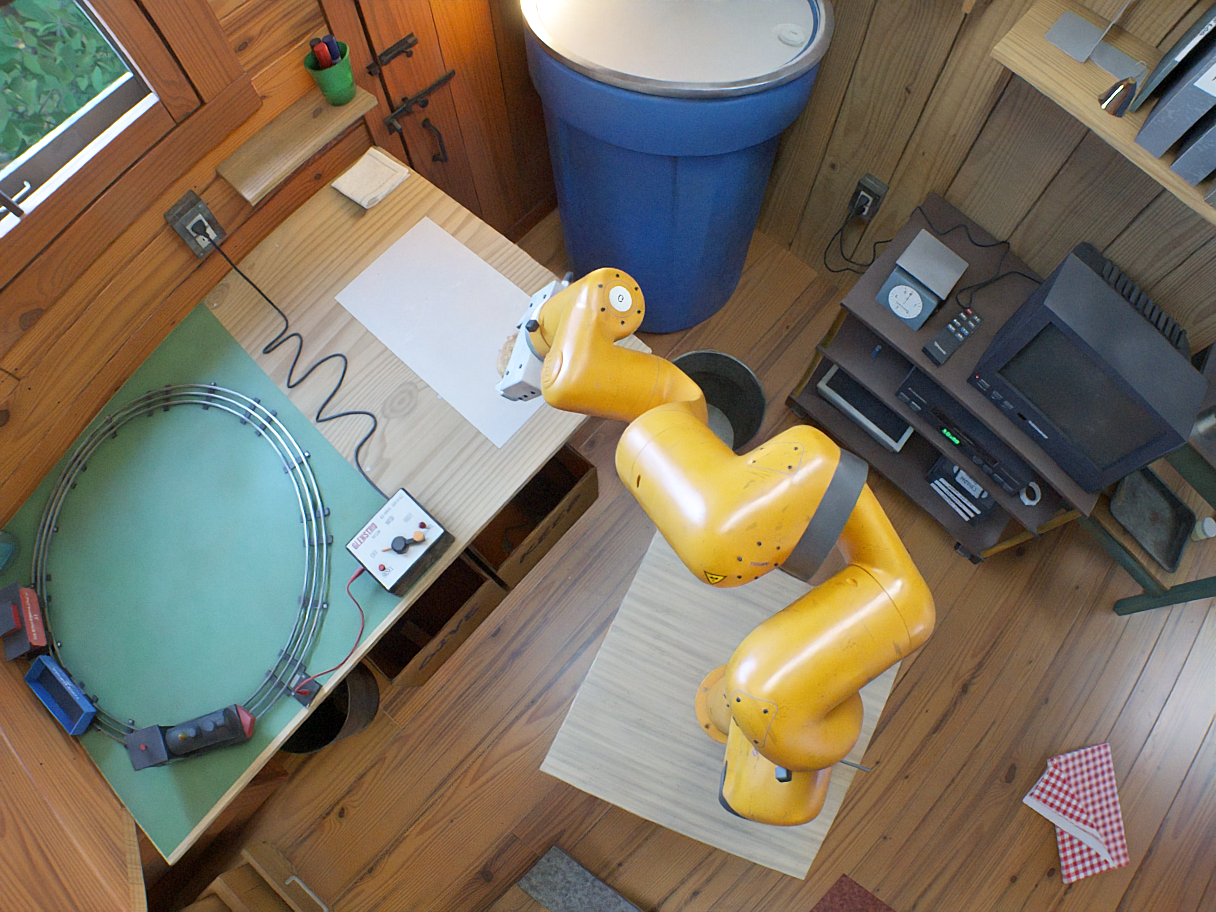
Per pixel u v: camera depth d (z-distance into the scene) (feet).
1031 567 6.013
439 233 4.249
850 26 4.290
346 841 5.290
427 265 4.176
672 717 3.360
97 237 3.092
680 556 1.712
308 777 5.460
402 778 5.485
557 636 5.874
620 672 3.430
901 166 5.050
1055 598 5.913
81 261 3.093
